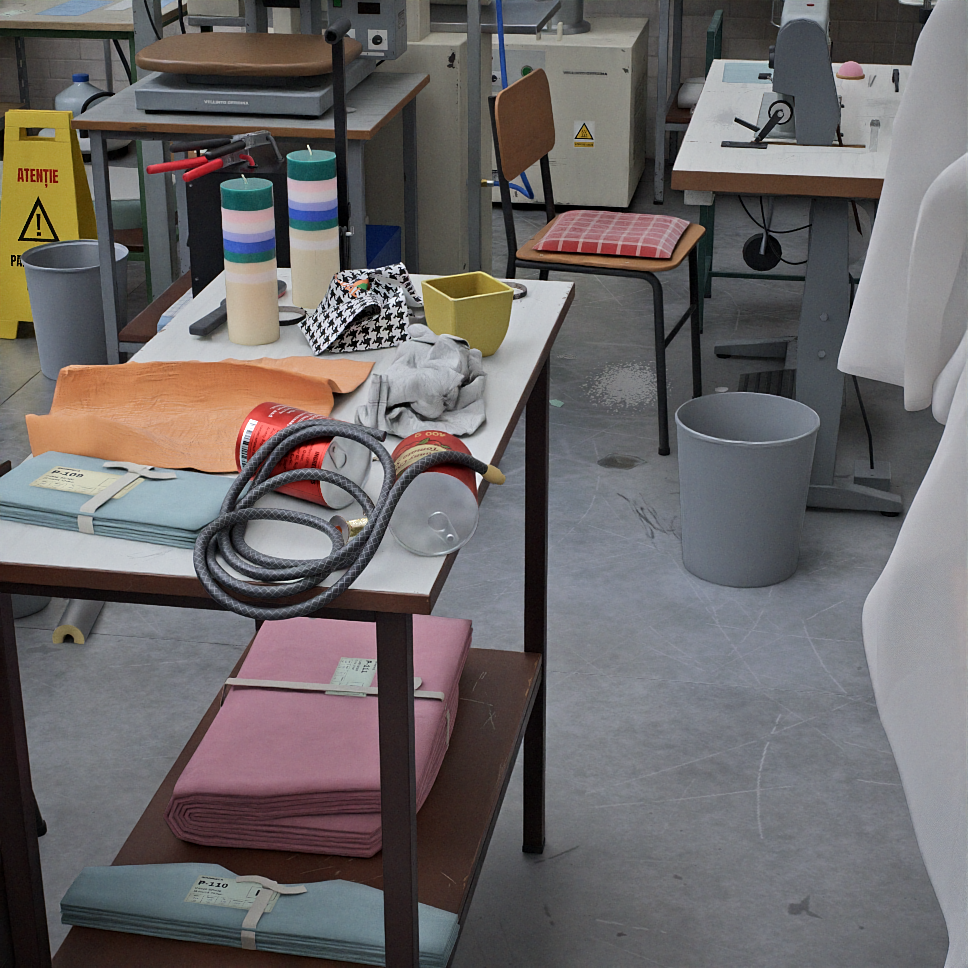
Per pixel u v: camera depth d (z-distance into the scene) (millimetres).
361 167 4383
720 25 5320
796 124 4056
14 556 1870
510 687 2765
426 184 5116
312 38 4669
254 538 1907
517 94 4444
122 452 2068
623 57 6262
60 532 1922
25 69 7451
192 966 2172
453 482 1841
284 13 5016
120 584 1845
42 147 5169
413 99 4881
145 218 5389
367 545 1800
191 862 2361
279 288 2625
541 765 2937
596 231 4490
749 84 4670
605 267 4388
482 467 1886
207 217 3916
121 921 2222
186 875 2284
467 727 2661
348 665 2656
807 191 3847
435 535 1861
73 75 7203
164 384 2236
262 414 1979
